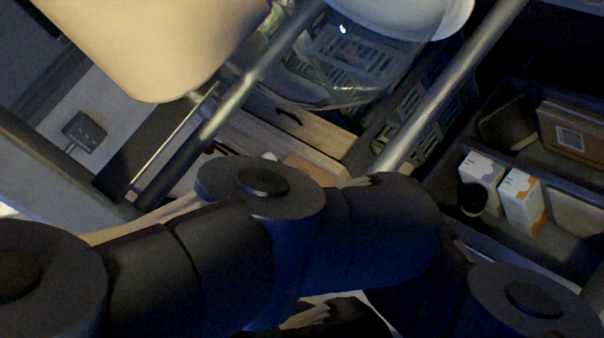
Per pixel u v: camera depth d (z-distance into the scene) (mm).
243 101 745
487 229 2435
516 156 2538
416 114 619
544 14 2188
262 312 75
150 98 393
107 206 362
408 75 2105
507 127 2435
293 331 89
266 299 70
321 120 2145
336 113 3059
